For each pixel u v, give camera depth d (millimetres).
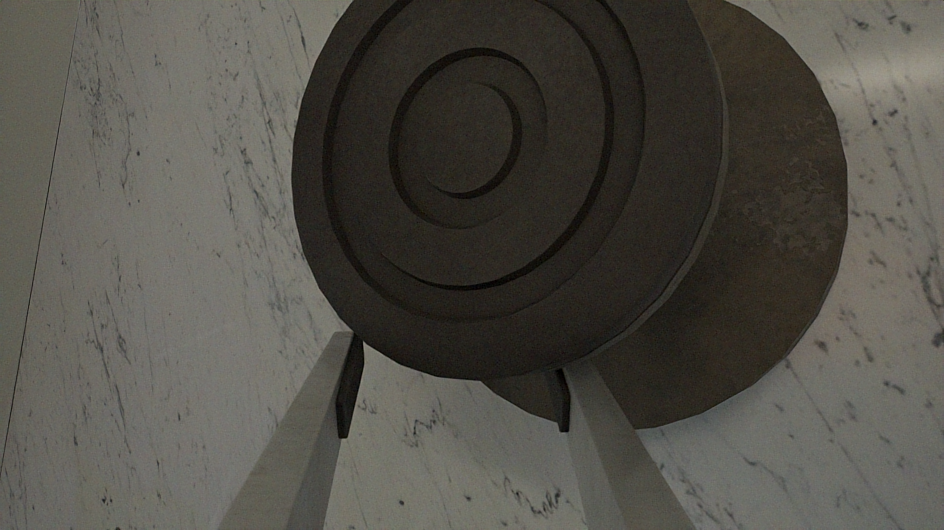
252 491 107
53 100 407
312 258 163
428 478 266
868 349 198
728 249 199
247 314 321
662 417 204
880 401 196
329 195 164
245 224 327
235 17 344
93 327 378
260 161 326
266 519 100
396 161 156
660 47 127
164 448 341
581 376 146
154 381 349
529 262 136
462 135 146
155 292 355
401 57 156
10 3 380
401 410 275
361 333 156
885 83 202
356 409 285
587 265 130
